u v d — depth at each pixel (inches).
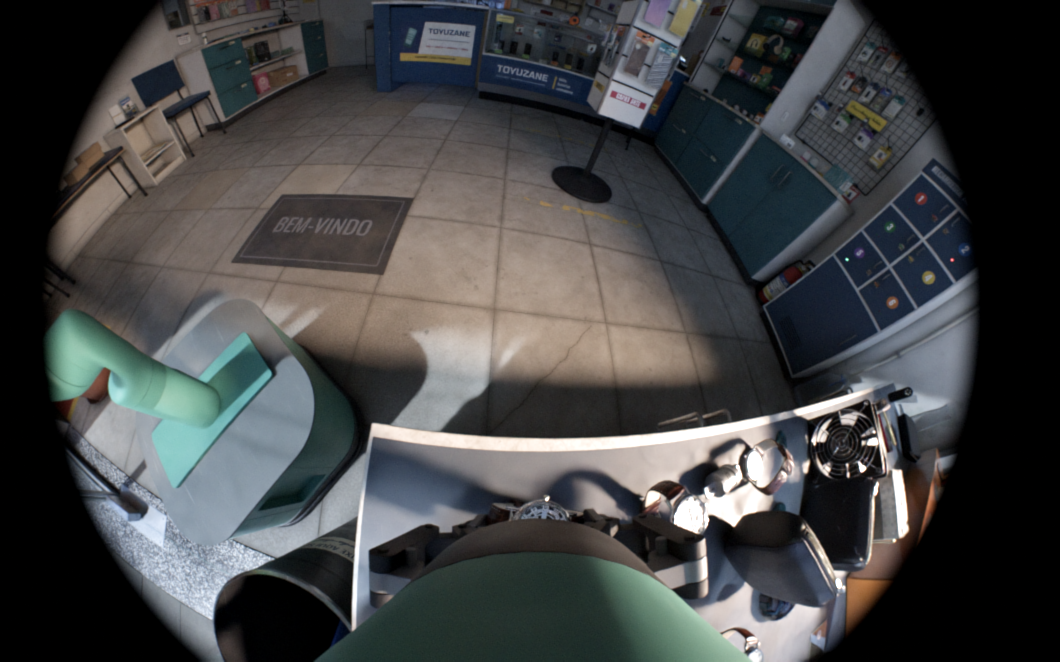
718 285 52.68
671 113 80.94
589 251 47.77
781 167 41.75
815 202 34.23
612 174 70.00
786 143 39.99
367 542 5.61
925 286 13.15
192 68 33.87
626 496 7.76
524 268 42.17
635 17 25.75
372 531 5.84
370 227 40.67
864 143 22.68
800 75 29.66
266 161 47.62
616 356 36.69
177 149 40.18
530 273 41.85
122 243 25.25
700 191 69.89
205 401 11.47
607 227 53.49
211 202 37.29
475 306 36.66
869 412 6.75
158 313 22.93
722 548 6.68
